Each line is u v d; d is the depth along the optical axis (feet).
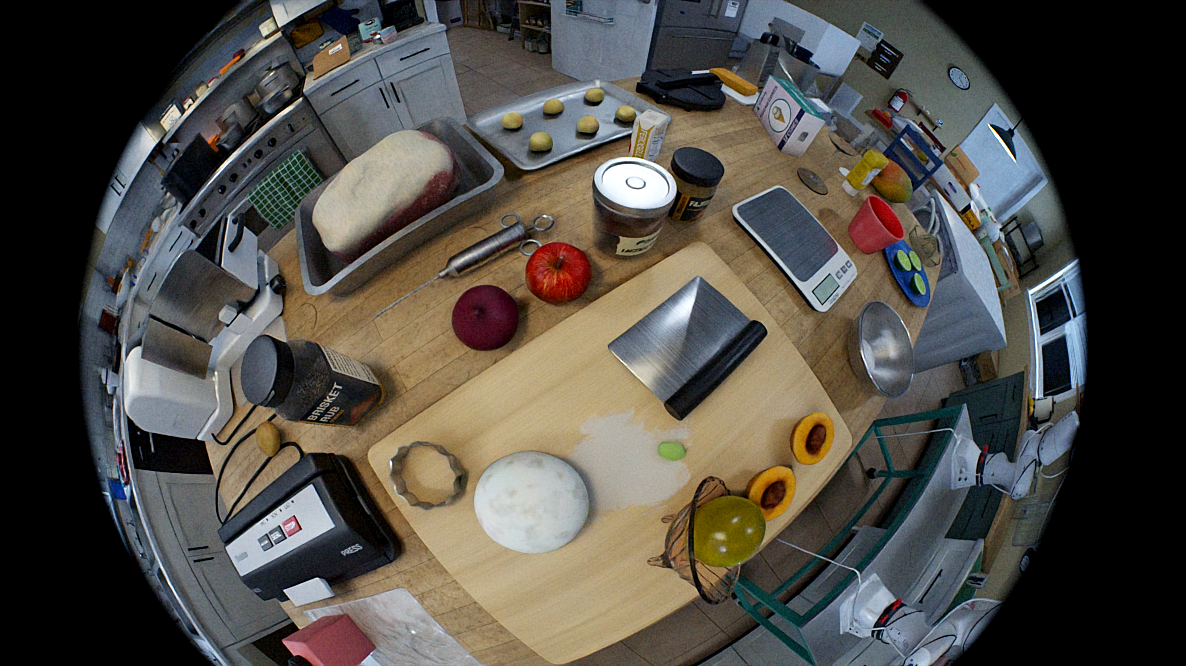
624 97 1.744
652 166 1.068
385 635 0.829
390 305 1.231
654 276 1.251
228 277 0.825
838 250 1.409
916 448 4.003
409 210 1.219
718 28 4.333
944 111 2.977
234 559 0.604
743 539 0.732
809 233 1.419
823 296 1.310
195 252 0.573
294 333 1.239
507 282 1.338
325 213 1.053
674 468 1.053
